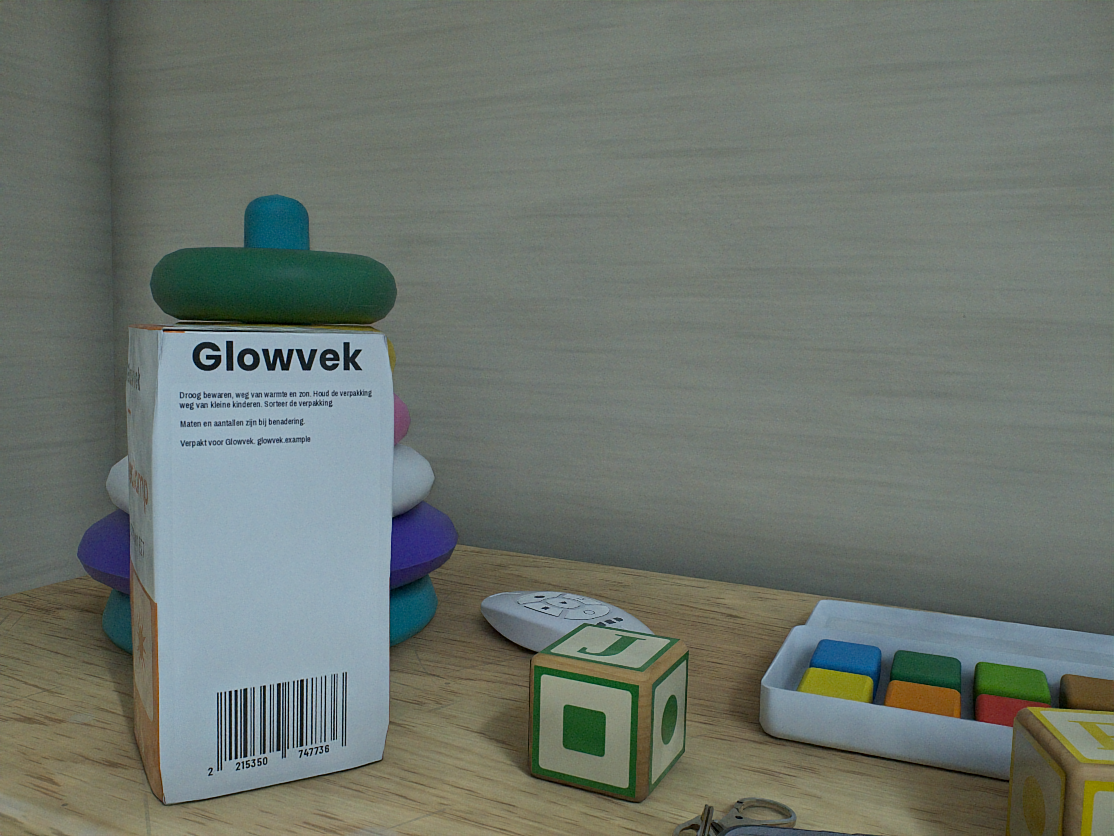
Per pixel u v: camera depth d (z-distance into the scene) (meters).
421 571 0.358
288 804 0.241
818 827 0.237
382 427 0.254
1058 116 0.405
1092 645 0.369
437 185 0.538
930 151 0.427
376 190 0.556
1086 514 0.411
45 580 0.622
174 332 0.229
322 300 0.345
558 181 0.506
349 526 0.252
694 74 0.470
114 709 0.296
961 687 0.325
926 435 0.436
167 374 0.229
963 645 0.371
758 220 0.462
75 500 0.638
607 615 0.354
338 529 0.251
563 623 0.346
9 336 0.590
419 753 0.272
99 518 0.656
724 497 0.479
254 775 0.247
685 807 0.245
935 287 0.430
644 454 0.496
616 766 0.246
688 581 0.462
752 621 0.401
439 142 0.535
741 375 0.471
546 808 0.243
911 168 0.431
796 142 0.452
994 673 0.307
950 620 0.389
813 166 0.449
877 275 0.440
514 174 0.517
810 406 0.458
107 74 0.640
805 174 0.451
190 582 0.234
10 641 0.355
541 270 0.514
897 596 0.447
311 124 0.572
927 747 0.268
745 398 0.471
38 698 0.303
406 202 0.547
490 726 0.291
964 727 0.264
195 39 0.606
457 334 0.539
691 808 0.244
